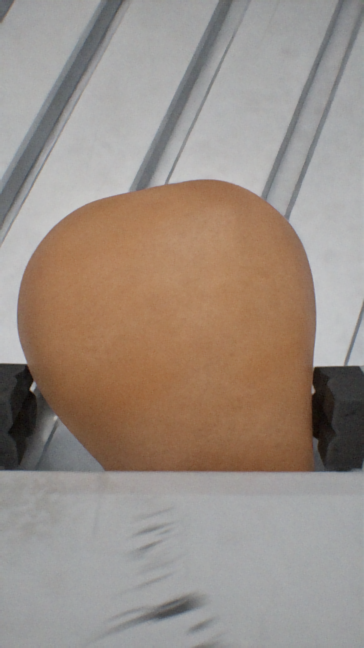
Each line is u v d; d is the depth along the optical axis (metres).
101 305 0.089
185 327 0.087
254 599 0.053
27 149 0.175
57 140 0.172
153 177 0.182
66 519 0.063
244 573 0.056
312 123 0.187
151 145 0.172
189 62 0.181
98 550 0.059
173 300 0.087
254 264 0.092
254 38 0.183
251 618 0.051
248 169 0.169
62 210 0.165
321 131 0.173
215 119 0.174
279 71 0.179
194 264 0.088
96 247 0.093
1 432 0.107
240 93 0.177
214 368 0.089
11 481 0.069
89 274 0.091
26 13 0.187
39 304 0.096
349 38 0.198
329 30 0.185
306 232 0.163
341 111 0.175
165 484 0.069
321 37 0.183
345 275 0.159
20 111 0.176
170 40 0.183
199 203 0.094
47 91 0.178
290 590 0.054
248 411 0.094
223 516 0.063
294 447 0.103
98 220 0.098
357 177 0.168
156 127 0.174
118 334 0.089
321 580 0.055
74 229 0.098
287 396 0.099
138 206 0.099
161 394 0.090
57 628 0.050
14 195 0.178
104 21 0.194
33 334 0.098
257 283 0.092
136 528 0.061
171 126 0.183
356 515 0.064
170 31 0.184
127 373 0.090
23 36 0.184
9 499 0.065
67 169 0.169
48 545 0.059
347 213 0.164
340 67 0.191
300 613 0.052
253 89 0.177
